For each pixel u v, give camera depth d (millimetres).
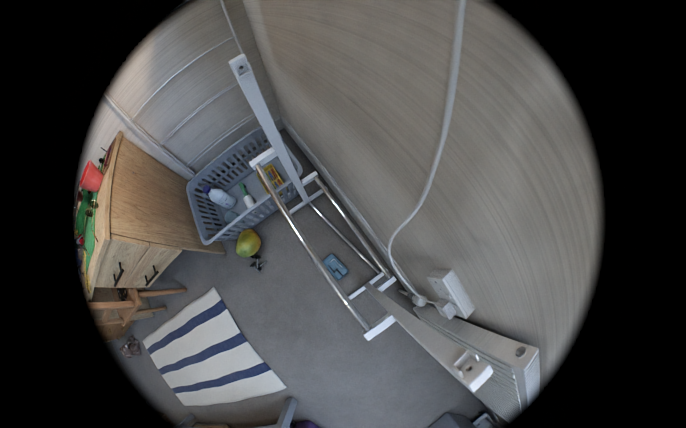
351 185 685
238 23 332
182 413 477
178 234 560
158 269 480
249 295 845
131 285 369
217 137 800
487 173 165
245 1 234
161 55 218
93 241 162
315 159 900
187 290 832
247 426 571
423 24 95
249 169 974
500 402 195
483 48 71
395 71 182
